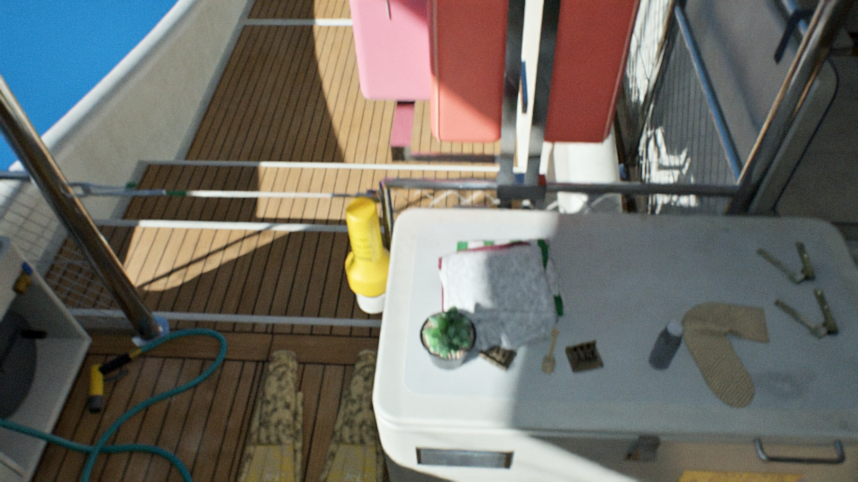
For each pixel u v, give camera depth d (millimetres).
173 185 2917
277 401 1613
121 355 1747
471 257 1090
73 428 1640
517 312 1032
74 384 1722
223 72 3891
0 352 1517
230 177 2941
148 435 1624
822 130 1599
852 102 1671
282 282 2238
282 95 3729
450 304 1074
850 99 1679
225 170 2971
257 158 3387
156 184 2924
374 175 2926
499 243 1130
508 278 1052
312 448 1594
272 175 2942
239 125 3565
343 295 2196
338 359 1753
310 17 4264
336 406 1665
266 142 3467
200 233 2393
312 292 2207
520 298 1037
